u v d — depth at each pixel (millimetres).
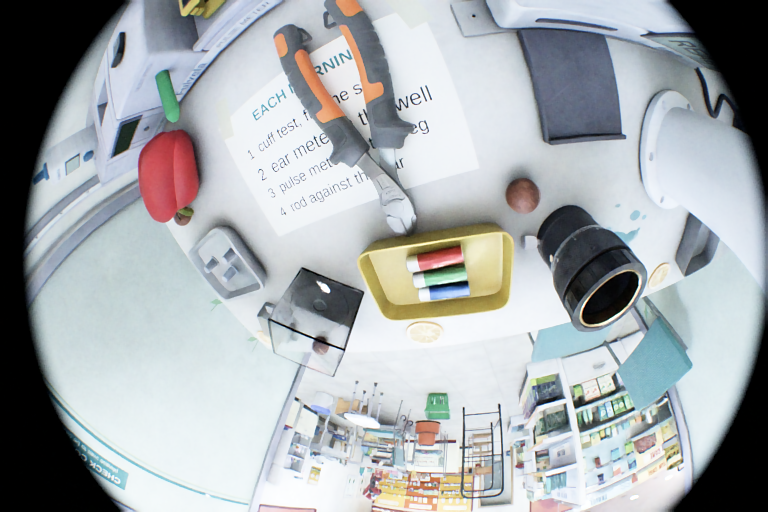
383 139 130
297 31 91
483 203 168
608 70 72
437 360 1749
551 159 136
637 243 156
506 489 5248
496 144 139
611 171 126
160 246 511
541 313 233
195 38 67
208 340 640
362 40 92
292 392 957
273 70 118
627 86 78
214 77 115
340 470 3943
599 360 1341
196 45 68
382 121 122
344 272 231
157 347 425
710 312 181
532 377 1561
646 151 96
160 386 382
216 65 108
